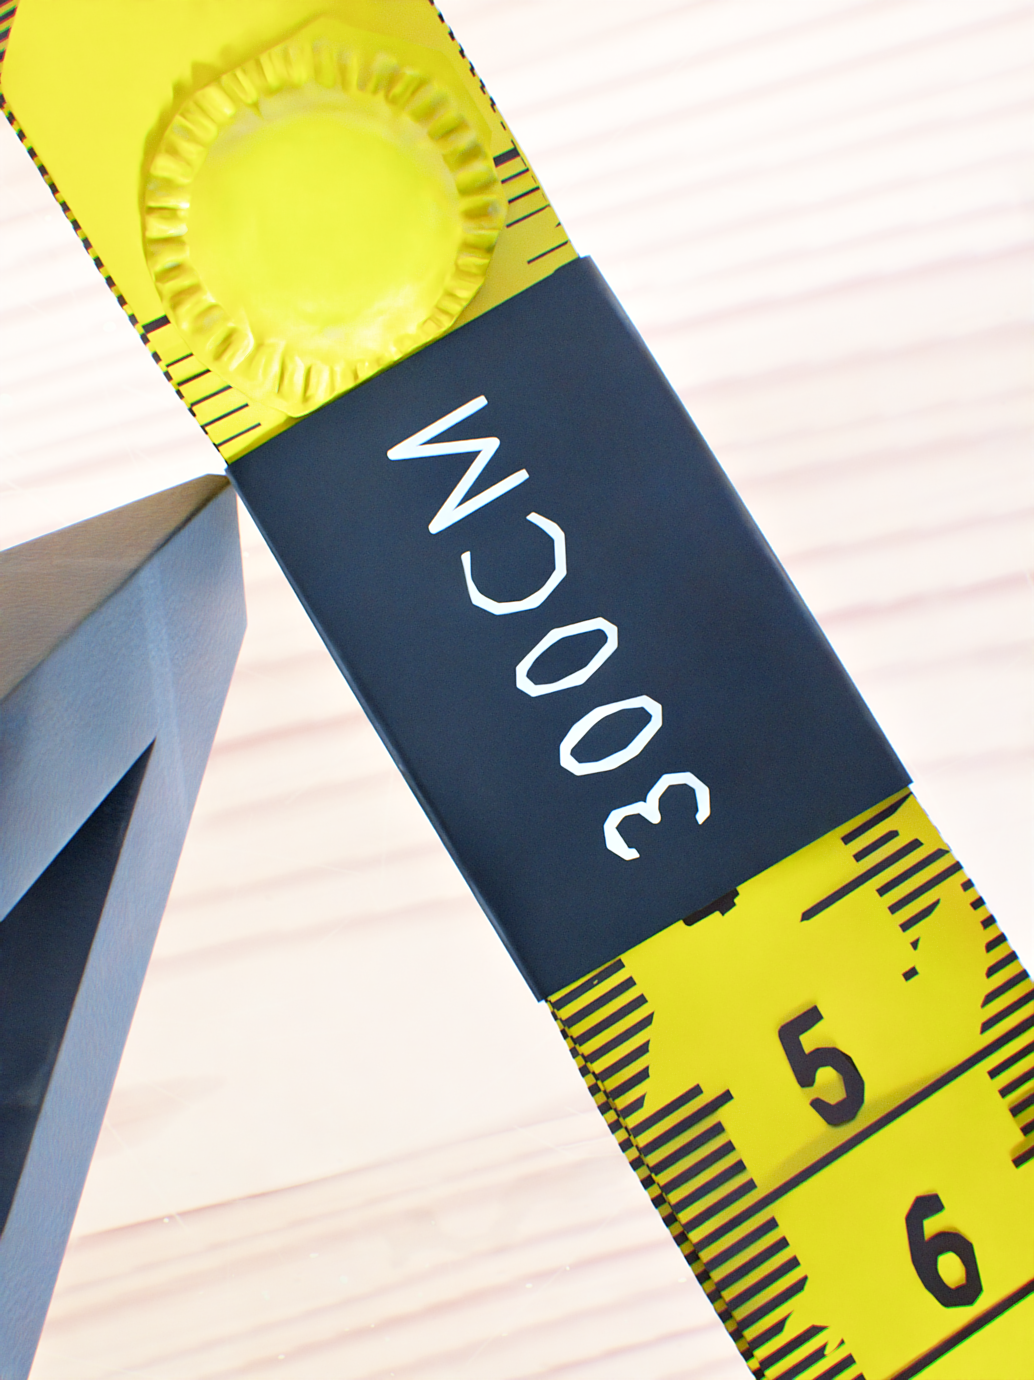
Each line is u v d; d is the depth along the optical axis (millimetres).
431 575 131
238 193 128
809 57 210
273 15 130
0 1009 122
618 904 129
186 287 129
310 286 129
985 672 247
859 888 129
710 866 129
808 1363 123
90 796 122
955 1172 126
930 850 129
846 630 243
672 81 211
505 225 132
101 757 123
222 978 266
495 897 129
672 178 216
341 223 129
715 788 129
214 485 141
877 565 239
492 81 210
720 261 220
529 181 132
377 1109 278
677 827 129
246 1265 292
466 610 131
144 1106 277
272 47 130
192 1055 273
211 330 129
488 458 131
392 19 130
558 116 212
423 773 130
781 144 214
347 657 131
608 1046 128
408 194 130
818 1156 126
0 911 110
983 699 249
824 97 212
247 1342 300
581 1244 292
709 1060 127
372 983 267
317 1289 295
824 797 129
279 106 129
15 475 230
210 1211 287
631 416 131
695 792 129
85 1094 126
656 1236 292
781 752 129
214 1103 277
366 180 129
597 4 207
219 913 261
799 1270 125
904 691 248
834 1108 126
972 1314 124
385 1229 289
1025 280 222
